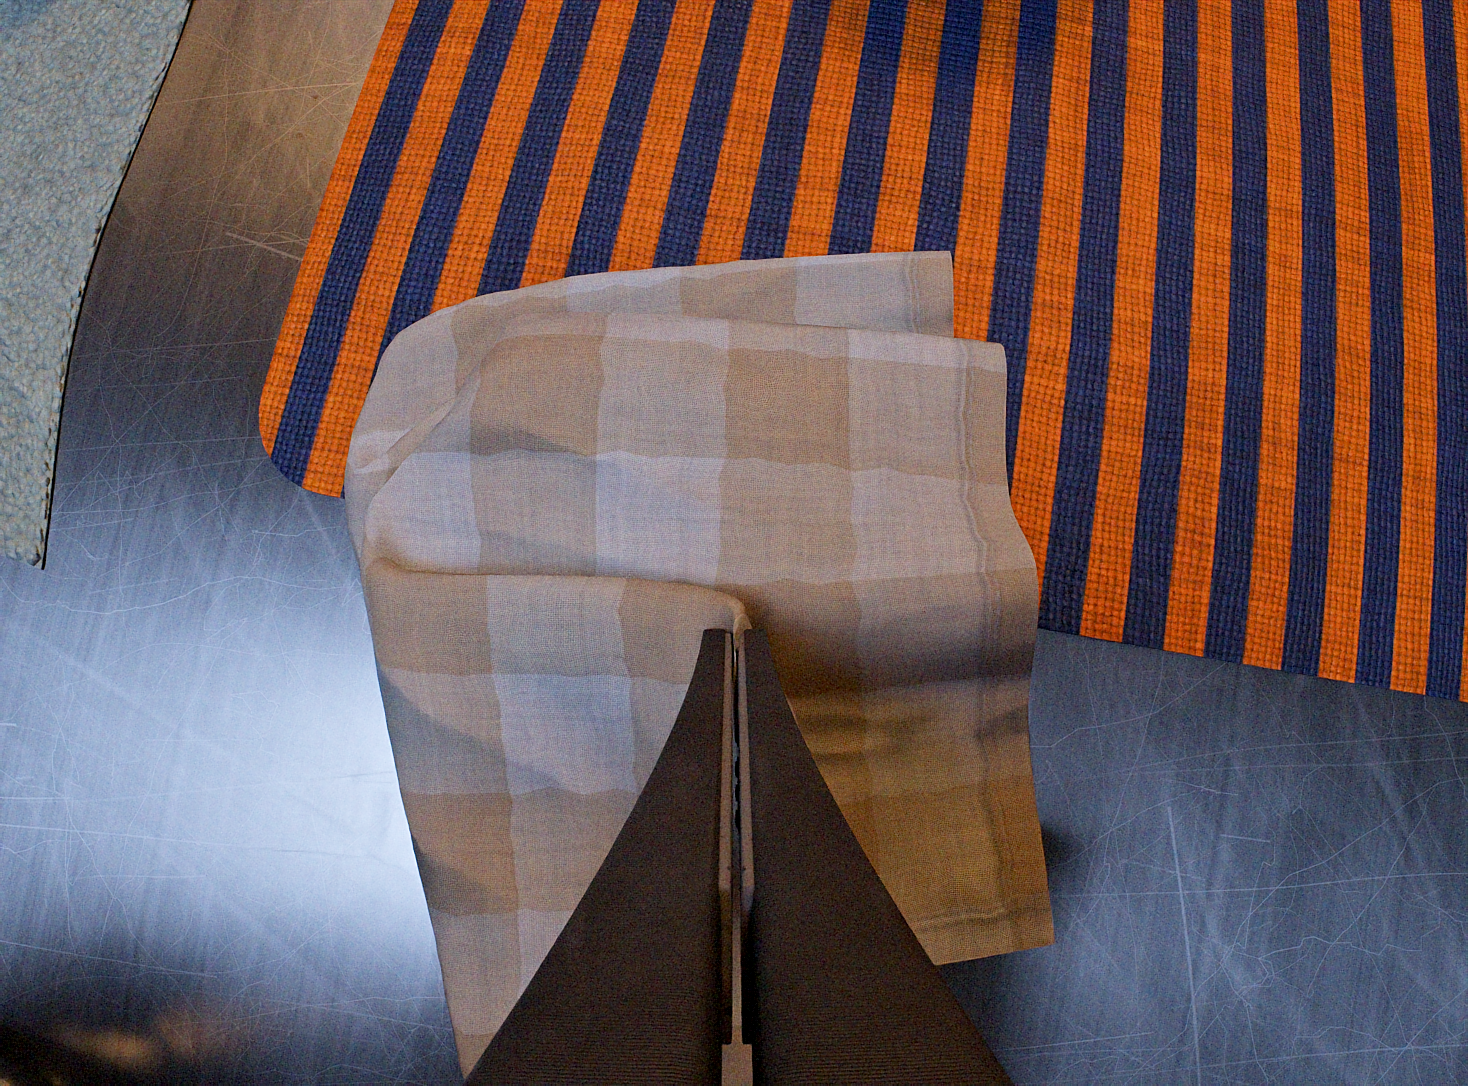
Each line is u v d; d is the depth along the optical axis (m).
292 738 0.212
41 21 0.252
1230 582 0.213
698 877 0.088
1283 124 0.235
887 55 0.240
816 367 0.209
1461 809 0.203
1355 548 0.213
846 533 0.191
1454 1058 0.192
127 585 0.220
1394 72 0.238
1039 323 0.225
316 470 0.222
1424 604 0.211
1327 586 0.212
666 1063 0.063
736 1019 0.193
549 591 0.180
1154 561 0.214
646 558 0.196
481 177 0.235
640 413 0.203
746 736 0.123
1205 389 0.221
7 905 0.205
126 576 0.220
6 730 0.213
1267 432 0.219
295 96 0.244
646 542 0.197
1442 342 0.223
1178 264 0.228
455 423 0.199
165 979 0.202
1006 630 0.190
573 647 0.181
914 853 0.204
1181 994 0.198
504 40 0.243
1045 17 0.242
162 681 0.215
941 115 0.236
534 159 0.236
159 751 0.212
